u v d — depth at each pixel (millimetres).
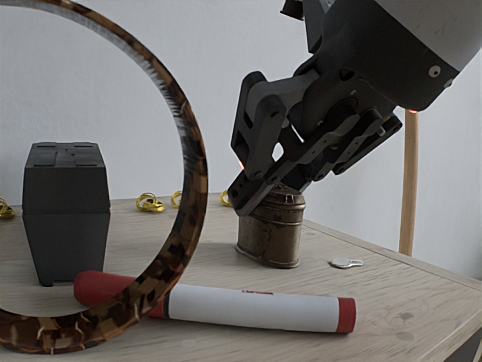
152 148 426
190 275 232
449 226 888
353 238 327
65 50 353
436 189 811
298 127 213
